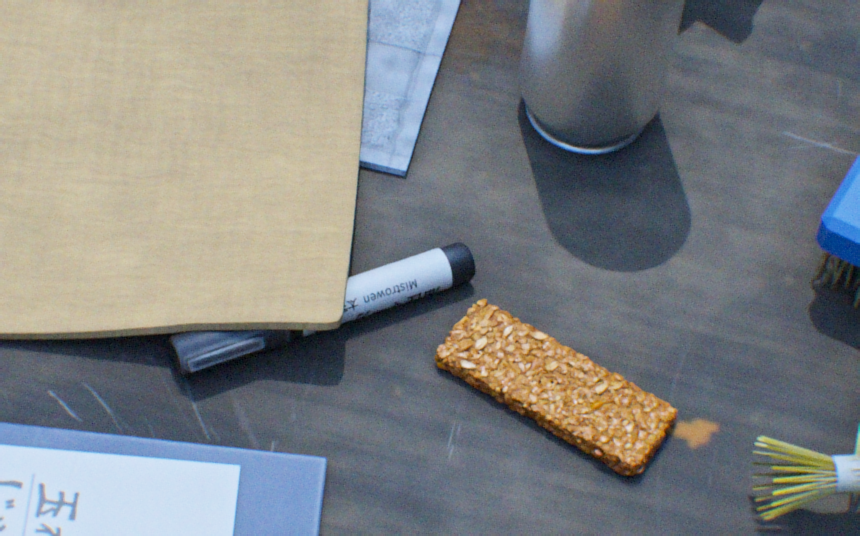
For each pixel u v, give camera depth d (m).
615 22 1.053
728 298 1.086
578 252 1.095
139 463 1.005
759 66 1.171
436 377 1.049
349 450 1.023
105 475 1.001
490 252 1.091
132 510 0.992
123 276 1.056
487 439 1.032
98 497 0.994
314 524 0.996
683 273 1.093
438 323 1.066
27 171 1.092
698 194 1.121
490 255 1.090
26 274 1.058
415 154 1.122
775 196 1.124
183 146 1.105
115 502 0.993
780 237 1.109
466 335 1.051
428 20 1.165
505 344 1.049
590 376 1.042
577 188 1.117
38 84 1.118
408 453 1.025
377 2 1.170
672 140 1.139
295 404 1.035
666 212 1.113
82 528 0.985
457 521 1.007
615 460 1.021
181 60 1.126
